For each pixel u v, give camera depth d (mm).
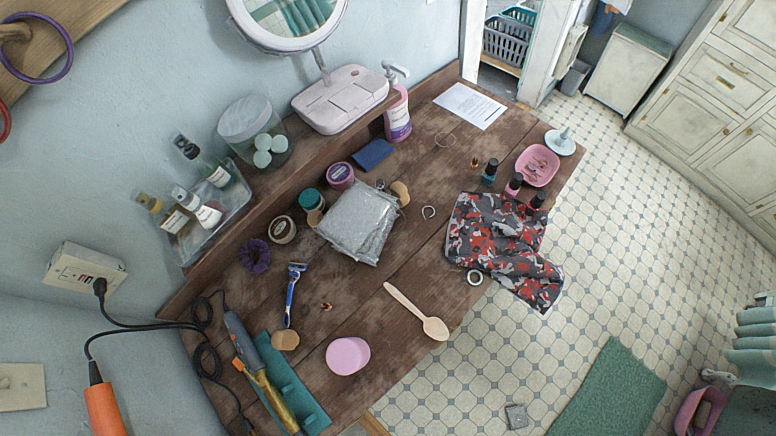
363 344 402
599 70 1489
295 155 383
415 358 410
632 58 1233
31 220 185
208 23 242
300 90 419
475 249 462
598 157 1465
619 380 896
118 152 248
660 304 1006
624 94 1450
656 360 892
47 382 174
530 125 598
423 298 455
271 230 538
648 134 1371
